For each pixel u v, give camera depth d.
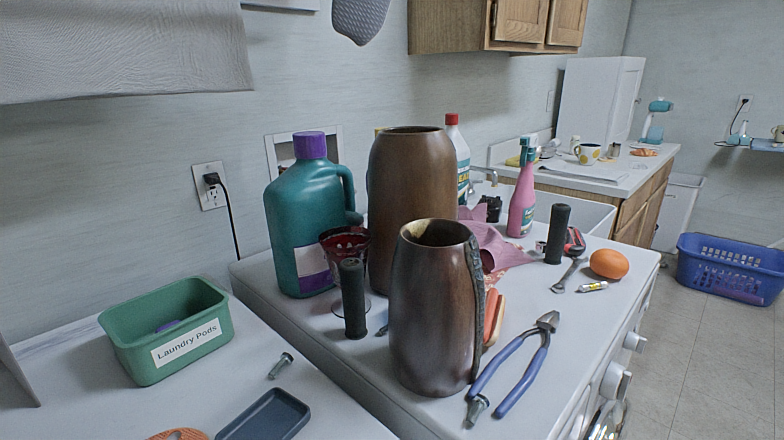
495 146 1.823
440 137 0.588
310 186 0.618
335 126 1.107
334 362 0.572
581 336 0.567
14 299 0.682
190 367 0.525
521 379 0.477
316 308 0.650
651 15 2.797
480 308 0.433
